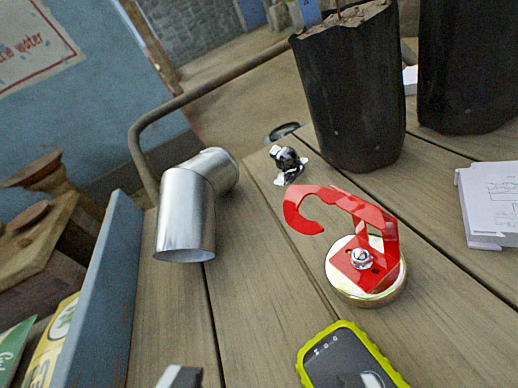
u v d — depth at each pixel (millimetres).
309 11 317
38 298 1163
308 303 267
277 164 425
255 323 273
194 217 326
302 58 299
